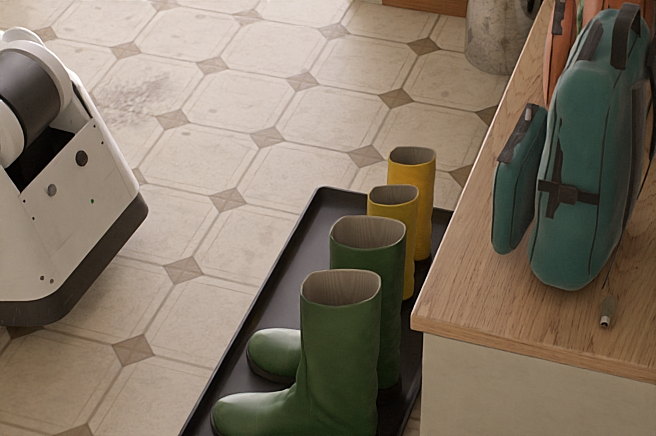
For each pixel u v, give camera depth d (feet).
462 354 6.034
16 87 7.495
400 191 7.758
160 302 8.266
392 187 7.753
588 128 5.421
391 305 7.051
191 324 8.111
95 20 10.850
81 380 7.773
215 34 10.645
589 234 5.742
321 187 8.956
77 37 10.657
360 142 9.494
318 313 6.552
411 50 10.400
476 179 6.723
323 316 6.551
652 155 6.046
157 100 9.954
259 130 9.633
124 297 8.309
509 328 5.902
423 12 10.831
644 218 6.460
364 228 7.075
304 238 8.686
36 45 7.746
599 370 5.810
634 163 5.513
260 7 10.948
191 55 10.416
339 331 6.588
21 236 7.588
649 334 5.854
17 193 7.546
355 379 6.833
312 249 8.601
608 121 5.417
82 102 8.328
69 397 7.672
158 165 9.340
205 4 11.005
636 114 5.426
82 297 8.317
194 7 10.972
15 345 8.006
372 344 6.690
